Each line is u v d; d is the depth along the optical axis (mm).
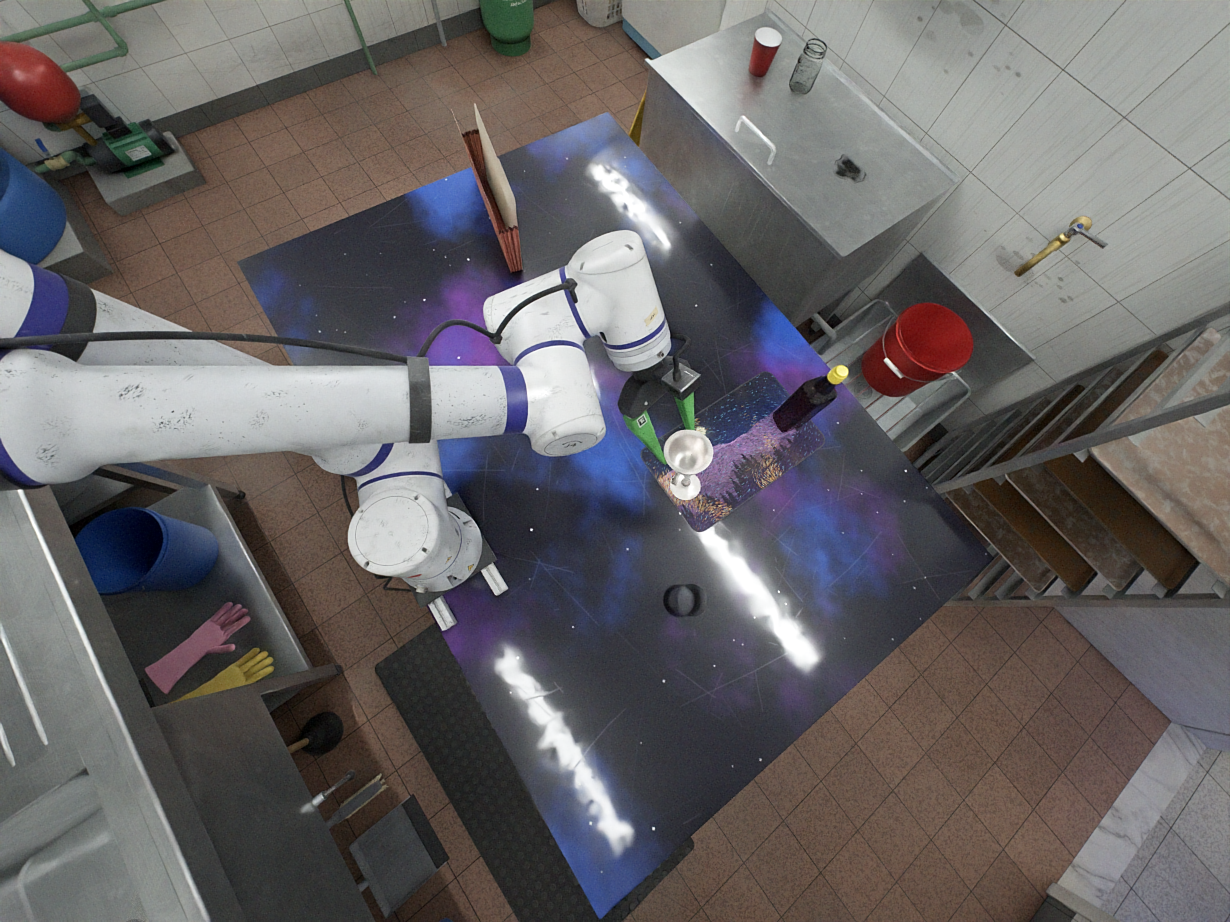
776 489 1244
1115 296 1367
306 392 437
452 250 1387
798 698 1088
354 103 2519
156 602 1520
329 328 1273
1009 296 1593
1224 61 1001
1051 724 1845
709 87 1503
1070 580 1318
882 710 1805
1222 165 1080
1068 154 1278
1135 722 1876
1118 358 1392
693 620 1121
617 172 1540
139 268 2102
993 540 1453
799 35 1606
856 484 1269
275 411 424
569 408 553
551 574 1124
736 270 1458
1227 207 1108
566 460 1217
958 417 2019
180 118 2293
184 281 2102
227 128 2390
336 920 995
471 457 1196
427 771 1611
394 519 821
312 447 465
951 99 1418
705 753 1035
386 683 1673
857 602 1170
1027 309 1571
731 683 1085
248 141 2376
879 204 1410
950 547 1237
